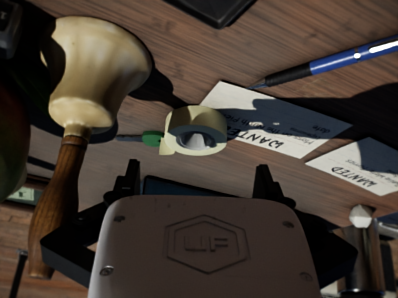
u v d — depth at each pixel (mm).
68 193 246
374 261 678
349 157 408
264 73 305
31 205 612
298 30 263
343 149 393
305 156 417
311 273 174
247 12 253
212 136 352
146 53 290
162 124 383
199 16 250
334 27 259
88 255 205
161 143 394
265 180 263
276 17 255
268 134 381
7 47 249
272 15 254
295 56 285
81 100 261
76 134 265
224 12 251
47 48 281
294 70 290
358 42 269
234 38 274
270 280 166
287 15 253
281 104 335
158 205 209
